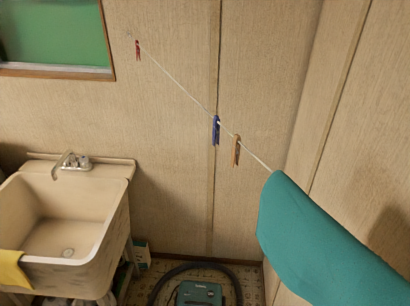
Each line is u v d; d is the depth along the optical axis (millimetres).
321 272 364
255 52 1074
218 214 1651
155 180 1525
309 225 367
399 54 503
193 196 1576
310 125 1009
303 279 396
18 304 1379
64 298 1533
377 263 306
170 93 1206
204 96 1202
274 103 1195
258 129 1279
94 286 1144
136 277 1835
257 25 1016
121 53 1118
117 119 1308
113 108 1274
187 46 1081
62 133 1383
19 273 1038
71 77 1192
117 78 1184
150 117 1287
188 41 1070
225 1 978
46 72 1230
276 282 1389
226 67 1118
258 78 1135
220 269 1879
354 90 674
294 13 983
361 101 635
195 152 1388
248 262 1910
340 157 731
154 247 1905
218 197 1565
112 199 1441
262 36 1037
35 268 1056
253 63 1100
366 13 628
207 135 1321
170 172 1481
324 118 869
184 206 1632
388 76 533
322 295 379
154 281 1834
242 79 1143
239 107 1220
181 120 1283
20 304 1377
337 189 737
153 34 1064
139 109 1266
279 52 1067
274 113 1224
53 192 1447
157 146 1384
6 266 1019
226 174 1458
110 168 1429
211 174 1459
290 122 1244
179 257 1941
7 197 1326
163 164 1452
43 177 1396
